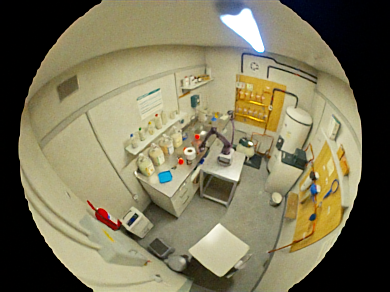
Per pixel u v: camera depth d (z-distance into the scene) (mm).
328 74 730
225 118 2815
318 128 1311
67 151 805
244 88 2340
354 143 330
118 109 1222
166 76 1660
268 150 2864
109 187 1366
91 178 1112
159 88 1636
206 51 2224
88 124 959
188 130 2501
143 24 386
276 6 91
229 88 2535
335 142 753
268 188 2196
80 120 867
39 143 472
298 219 1139
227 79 2428
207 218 2054
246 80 2208
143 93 1442
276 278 624
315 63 701
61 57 233
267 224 1765
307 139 1754
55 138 658
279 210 1912
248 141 2799
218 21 440
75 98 745
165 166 1856
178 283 696
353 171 301
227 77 2399
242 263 799
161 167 1845
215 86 2677
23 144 157
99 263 292
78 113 801
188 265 1343
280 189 2032
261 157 3027
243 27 318
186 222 2022
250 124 2756
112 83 1036
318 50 252
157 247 1496
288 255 825
